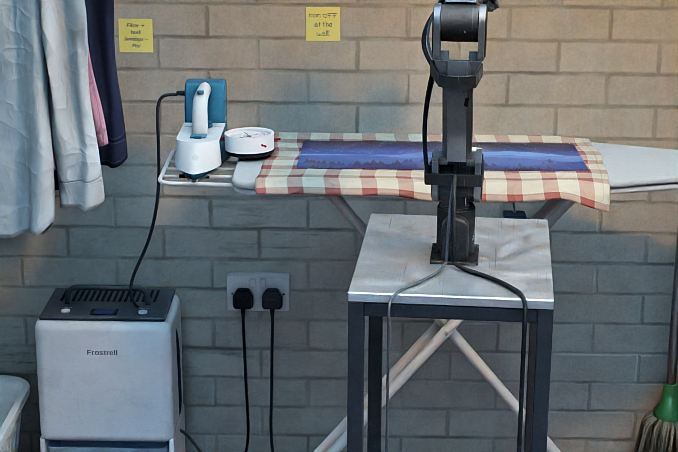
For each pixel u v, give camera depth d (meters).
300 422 3.797
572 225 3.631
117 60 3.534
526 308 2.426
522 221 2.834
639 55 3.506
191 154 3.073
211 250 3.668
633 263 3.656
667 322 3.699
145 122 3.577
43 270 3.691
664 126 3.554
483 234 2.760
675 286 3.546
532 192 2.980
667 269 3.658
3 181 2.973
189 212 3.640
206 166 3.076
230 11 3.495
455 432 3.797
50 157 2.937
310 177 3.018
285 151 3.218
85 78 2.912
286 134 3.341
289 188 2.988
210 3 3.490
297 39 3.511
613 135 3.563
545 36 3.497
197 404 3.788
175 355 3.494
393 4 3.483
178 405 3.559
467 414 3.781
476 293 2.471
